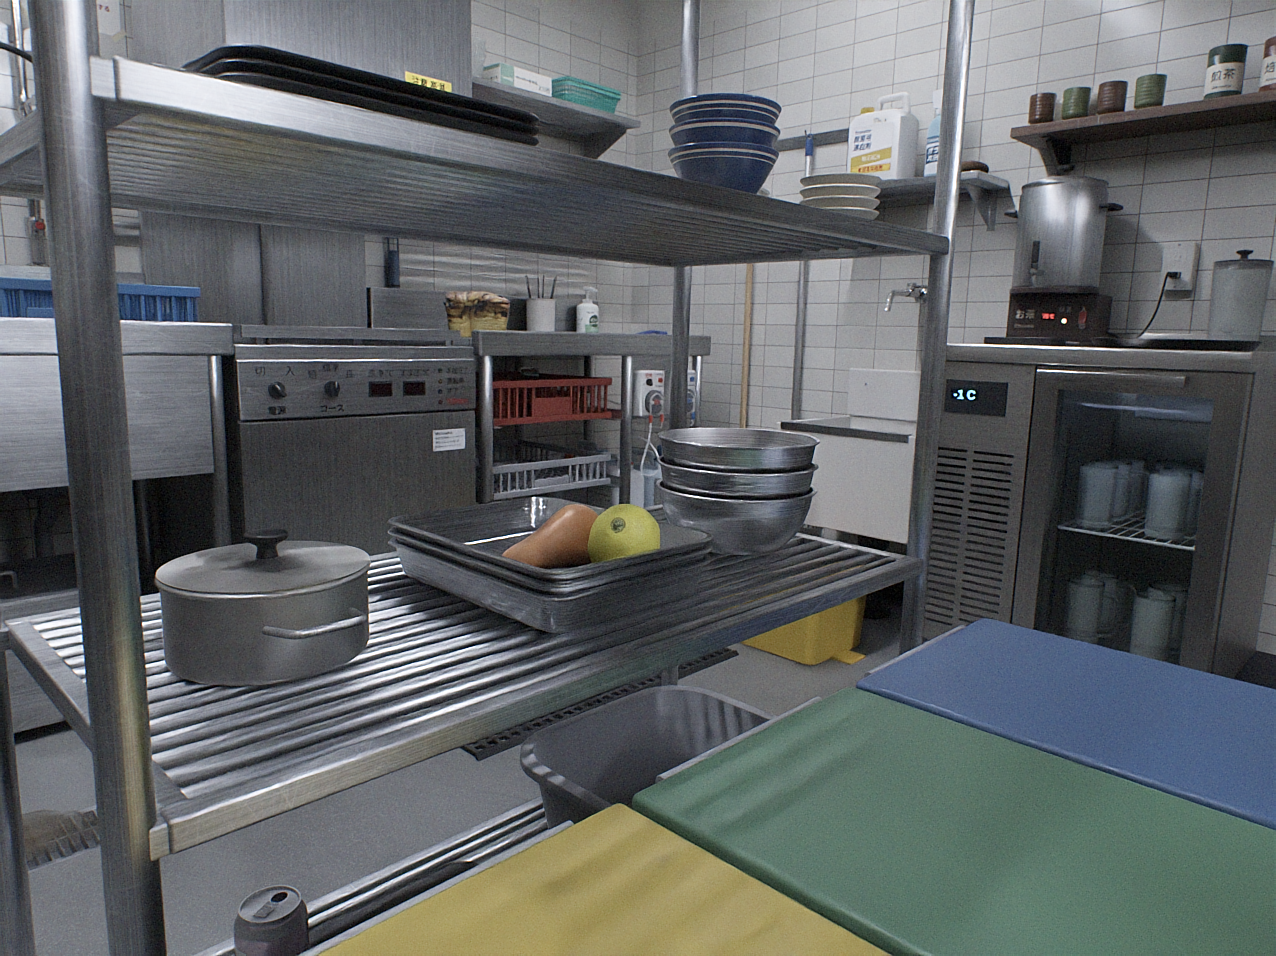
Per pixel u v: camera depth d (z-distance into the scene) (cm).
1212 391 172.8
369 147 51.2
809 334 303.2
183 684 66.6
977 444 207.6
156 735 60.2
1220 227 216.1
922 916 51.5
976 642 98.7
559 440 344.7
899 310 278.6
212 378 188.7
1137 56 224.9
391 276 279.1
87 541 43.7
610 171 64.6
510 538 105.3
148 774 47.3
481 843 119.2
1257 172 209.8
